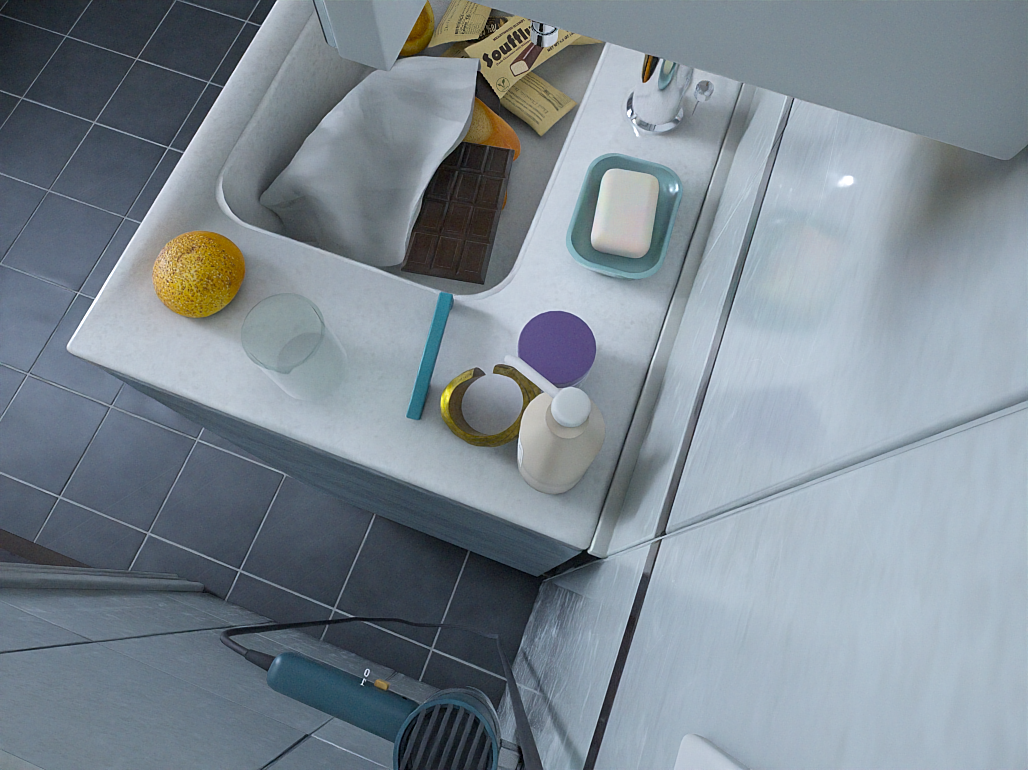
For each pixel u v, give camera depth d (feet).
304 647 3.707
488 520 1.882
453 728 1.661
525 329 1.683
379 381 1.795
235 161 2.024
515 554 2.810
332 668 1.873
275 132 2.159
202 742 1.812
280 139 2.195
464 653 4.146
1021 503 0.305
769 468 0.669
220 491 4.444
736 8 0.377
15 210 5.075
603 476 1.719
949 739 0.297
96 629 2.474
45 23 5.605
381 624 4.197
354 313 1.854
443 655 4.145
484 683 4.096
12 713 1.545
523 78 2.466
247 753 1.859
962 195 0.468
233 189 2.047
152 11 5.644
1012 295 0.369
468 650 4.151
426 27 2.512
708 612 0.696
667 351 1.810
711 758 0.501
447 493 1.710
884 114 0.405
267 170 2.181
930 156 0.548
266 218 2.249
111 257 4.957
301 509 4.408
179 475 4.482
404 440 1.747
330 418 1.765
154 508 4.411
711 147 2.015
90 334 1.835
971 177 0.465
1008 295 0.372
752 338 0.937
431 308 1.858
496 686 4.091
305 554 4.323
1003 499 0.317
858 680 0.383
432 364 1.761
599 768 0.925
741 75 0.417
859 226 0.659
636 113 2.012
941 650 0.323
